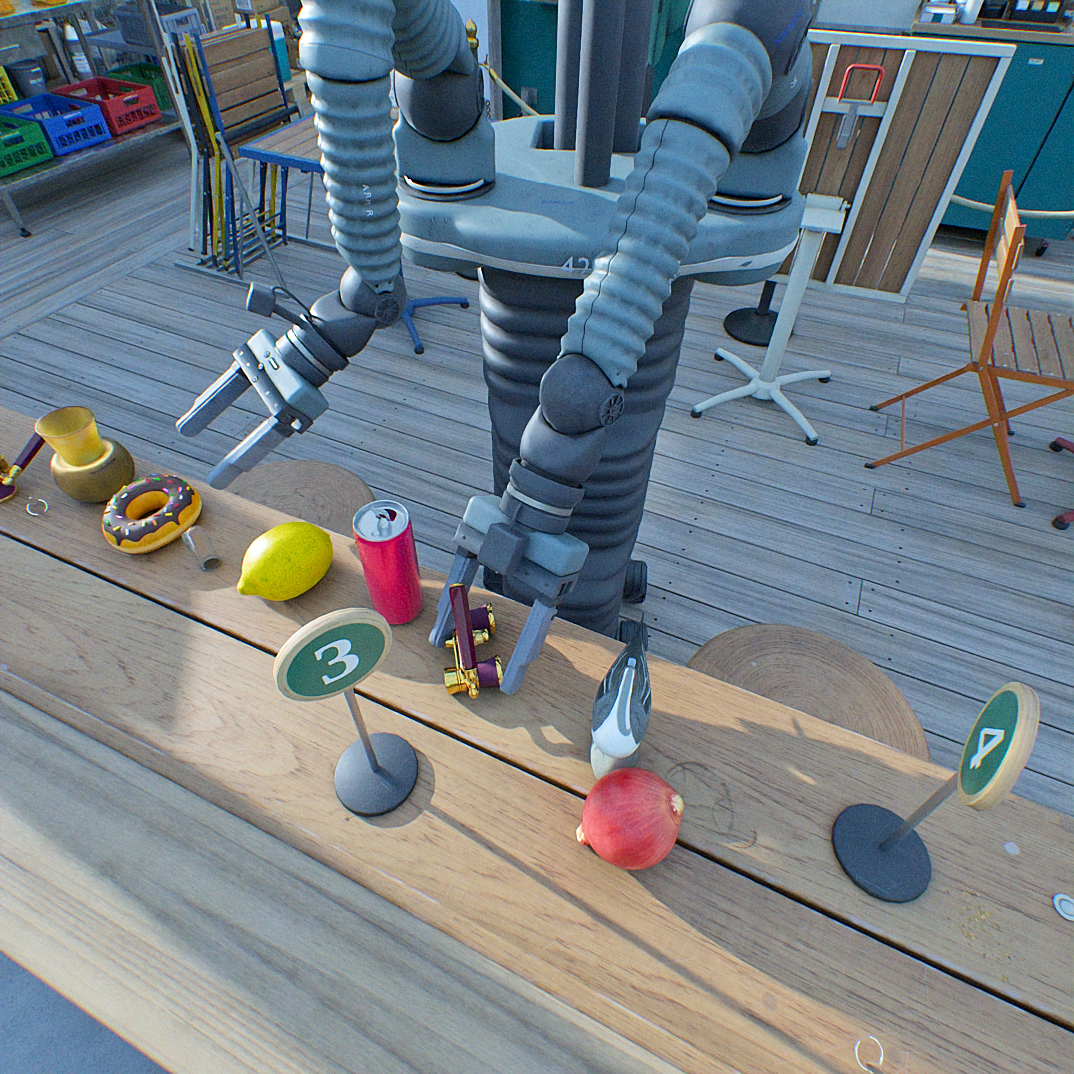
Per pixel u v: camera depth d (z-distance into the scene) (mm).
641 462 1110
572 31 930
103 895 476
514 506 574
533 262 844
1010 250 1780
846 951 497
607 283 528
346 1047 418
